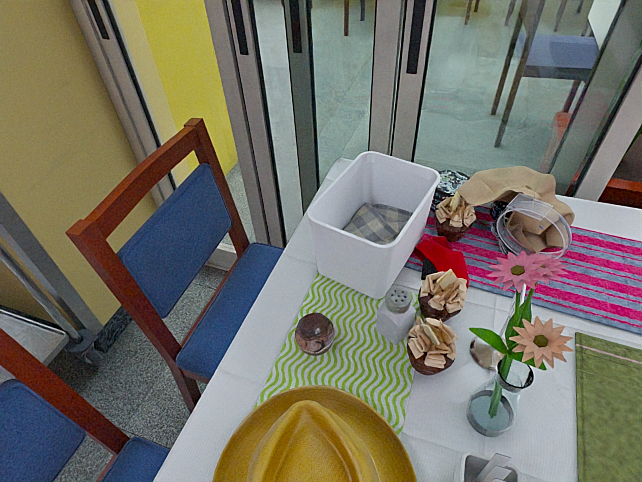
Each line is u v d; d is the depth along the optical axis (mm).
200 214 1002
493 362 649
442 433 586
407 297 634
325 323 660
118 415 1375
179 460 569
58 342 1313
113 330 1550
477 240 840
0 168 1041
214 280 1767
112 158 1375
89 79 1228
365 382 642
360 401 601
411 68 936
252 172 1341
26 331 1346
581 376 633
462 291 662
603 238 832
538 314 718
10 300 1512
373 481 454
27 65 1049
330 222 779
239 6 971
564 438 576
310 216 682
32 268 1212
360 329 708
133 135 1395
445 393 626
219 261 1783
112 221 781
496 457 469
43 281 1255
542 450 566
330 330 664
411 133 1052
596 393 614
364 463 458
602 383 624
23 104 1061
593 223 868
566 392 621
